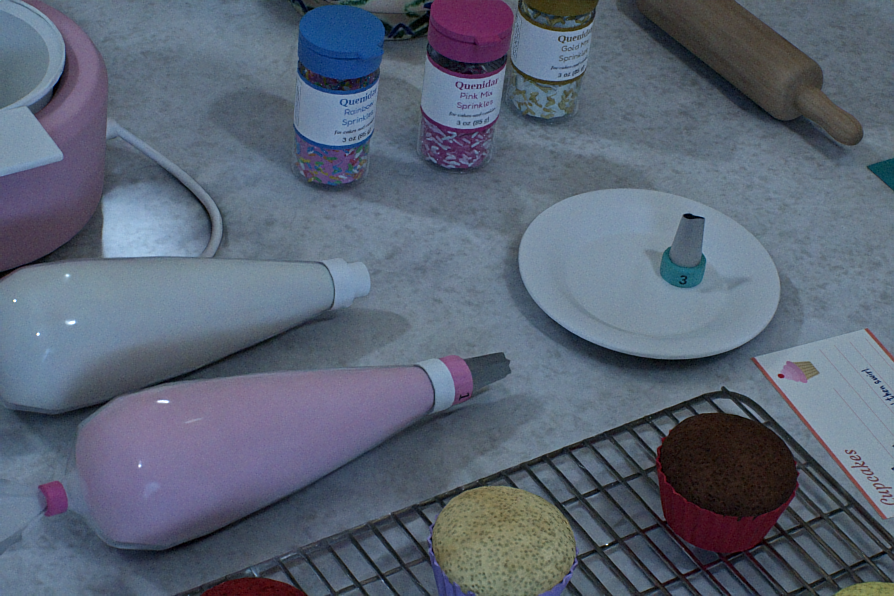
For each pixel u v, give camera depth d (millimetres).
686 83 1400
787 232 1293
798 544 1074
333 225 1254
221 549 1057
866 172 1347
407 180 1293
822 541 1077
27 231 1168
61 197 1173
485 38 1240
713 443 1054
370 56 1216
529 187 1300
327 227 1252
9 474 1080
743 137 1361
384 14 1388
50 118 1154
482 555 986
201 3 1412
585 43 1322
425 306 1208
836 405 1181
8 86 1244
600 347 1197
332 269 1169
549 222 1251
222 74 1355
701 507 1040
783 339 1219
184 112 1321
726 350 1184
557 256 1237
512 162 1317
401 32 1397
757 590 1073
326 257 1231
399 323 1195
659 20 1424
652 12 1427
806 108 1352
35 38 1209
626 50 1422
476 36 1241
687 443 1056
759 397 1180
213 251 1218
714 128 1366
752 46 1370
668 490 1053
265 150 1301
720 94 1395
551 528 1003
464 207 1279
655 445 1143
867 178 1342
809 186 1330
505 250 1253
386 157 1308
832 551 1073
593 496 1110
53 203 1170
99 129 1187
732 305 1223
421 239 1252
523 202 1288
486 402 1155
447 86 1265
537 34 1311
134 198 1253
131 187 1261
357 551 1065
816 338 1222
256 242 1235
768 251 1277
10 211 1152
